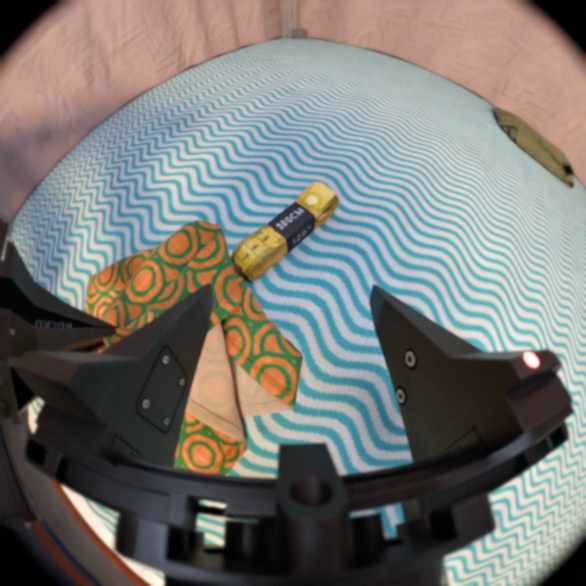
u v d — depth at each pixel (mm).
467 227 194
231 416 132
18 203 255
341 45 422
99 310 172
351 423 145
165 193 218
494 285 173
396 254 185
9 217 245
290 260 185
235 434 129
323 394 152
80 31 117
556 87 152
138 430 53
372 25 340
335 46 415
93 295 172
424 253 185
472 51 248
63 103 216
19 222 245
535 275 175
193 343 90
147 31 226
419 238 190
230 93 297
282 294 176
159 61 314
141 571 89
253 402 150
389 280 178
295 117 257
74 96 227
